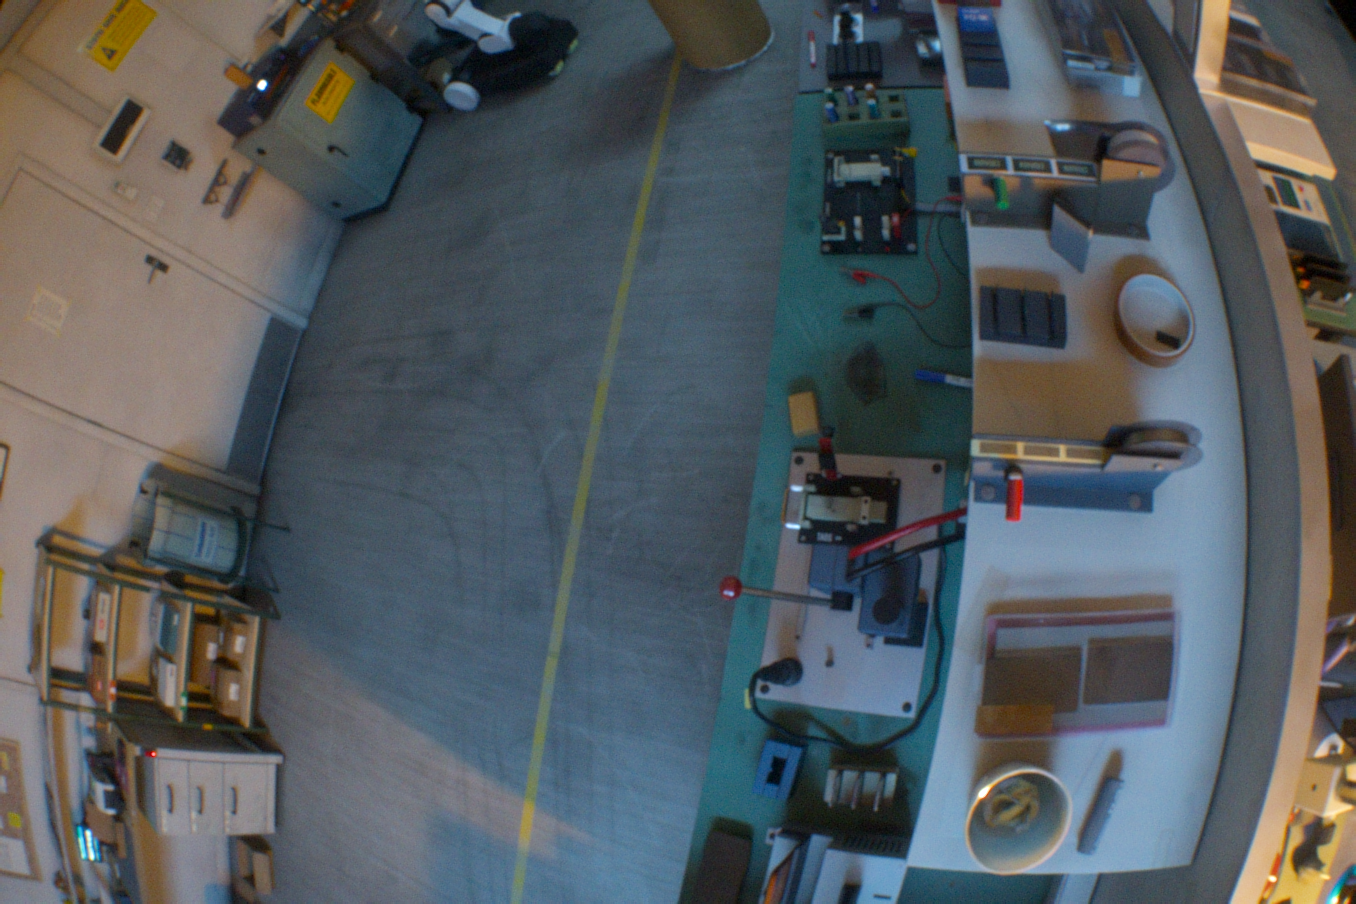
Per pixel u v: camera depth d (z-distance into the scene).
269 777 2.293
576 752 1.851
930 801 0.444
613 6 2.843
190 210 2.320
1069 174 0.462
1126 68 0.459
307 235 3.020
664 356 2.090
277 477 2.854
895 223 0.962
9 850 1.127
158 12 1.727
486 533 2.197
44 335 1.690
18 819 1.268
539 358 2.303
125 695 2.085
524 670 1.998
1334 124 1.062
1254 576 0.352
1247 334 0.377
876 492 0.887
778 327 1.052
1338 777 0.317
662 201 2.276
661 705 1.789
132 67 1.735
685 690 1.773
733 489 1.877
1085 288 0.492
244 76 2.117
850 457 0.938
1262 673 0.302
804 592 0.904
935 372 0.914
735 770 0.889
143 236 2.096
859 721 0.839
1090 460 0.409
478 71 2.847
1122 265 0.479
